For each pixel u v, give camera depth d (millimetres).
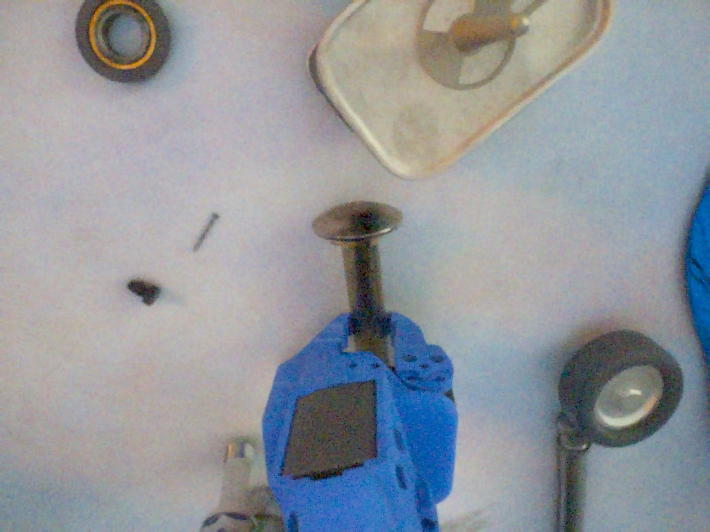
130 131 226
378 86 132
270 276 257
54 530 299
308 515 116
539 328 286
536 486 328
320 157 239
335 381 155
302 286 261
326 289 263
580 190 260
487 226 261
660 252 278
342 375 175
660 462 334
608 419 266
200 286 255
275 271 257
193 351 267
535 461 320
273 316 265
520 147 248
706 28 238
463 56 131
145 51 209
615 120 249
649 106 248
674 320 295
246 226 247
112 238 242
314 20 219
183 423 282
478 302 276
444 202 254
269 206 245
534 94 133
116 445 282
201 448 289
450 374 178
